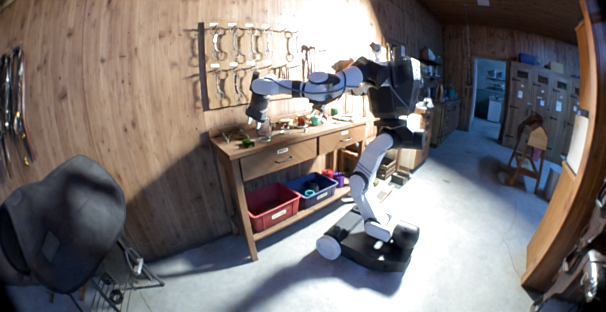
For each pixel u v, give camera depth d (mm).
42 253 191
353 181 1270
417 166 2733
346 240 1330
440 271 1060
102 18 672
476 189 1942
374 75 827
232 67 1286
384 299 967
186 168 1300
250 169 1141
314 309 964
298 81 814
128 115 971
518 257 835
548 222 638
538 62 2202
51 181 400
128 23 806
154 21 914
